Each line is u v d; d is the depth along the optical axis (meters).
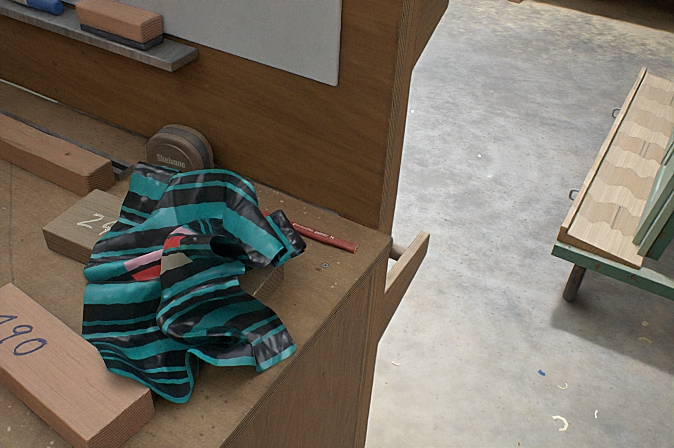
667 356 1.779
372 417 1.593
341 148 0.696
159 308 0.559
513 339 1.805
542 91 2.952
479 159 2.498
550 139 2.633
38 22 0.775
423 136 2.611
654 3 3.892
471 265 2.032
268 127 0.736
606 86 3.018
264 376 0.571
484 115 2.761
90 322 0.576
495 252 2.084
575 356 1.767
